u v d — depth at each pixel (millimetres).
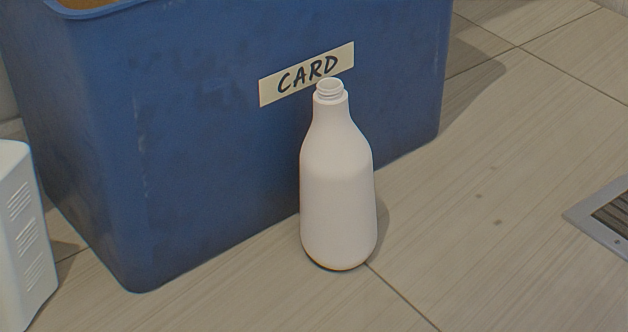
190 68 870
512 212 1069
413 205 1078
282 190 1028
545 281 976
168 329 915
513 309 941
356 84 1040
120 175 870
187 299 949
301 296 953
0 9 929
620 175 1132
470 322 926
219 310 936
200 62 875
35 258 910
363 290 961
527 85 1307
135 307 940
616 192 1095
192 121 898
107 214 905
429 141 1187
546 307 945
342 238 956
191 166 922
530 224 1052
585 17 1487
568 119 1235
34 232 903
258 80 935
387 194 1095
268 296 952
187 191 932
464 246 1019
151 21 819
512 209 1074
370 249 985
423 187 1107
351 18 991
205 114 906
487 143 1185
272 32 921
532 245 1022
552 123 1226
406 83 1101
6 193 852
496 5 1520
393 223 1051
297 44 952
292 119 992
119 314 932
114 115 835
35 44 879
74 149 911
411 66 1094
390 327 919
